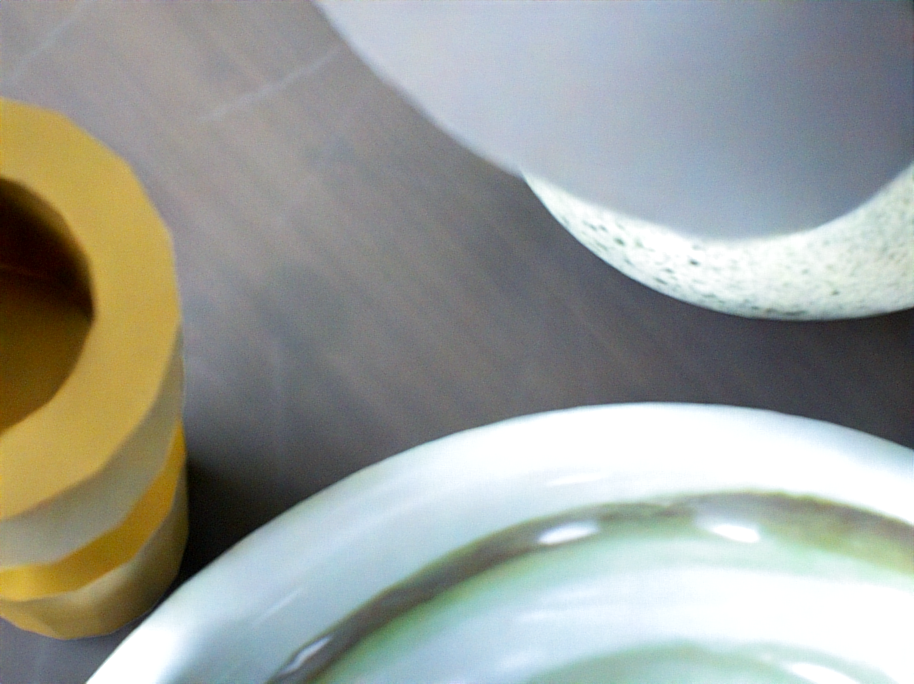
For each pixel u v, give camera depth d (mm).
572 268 128
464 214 127
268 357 121
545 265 127
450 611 104
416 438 122
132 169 123
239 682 96
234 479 118
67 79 125
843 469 102
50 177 58
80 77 125
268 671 98
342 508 96
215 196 124
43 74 124
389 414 122
